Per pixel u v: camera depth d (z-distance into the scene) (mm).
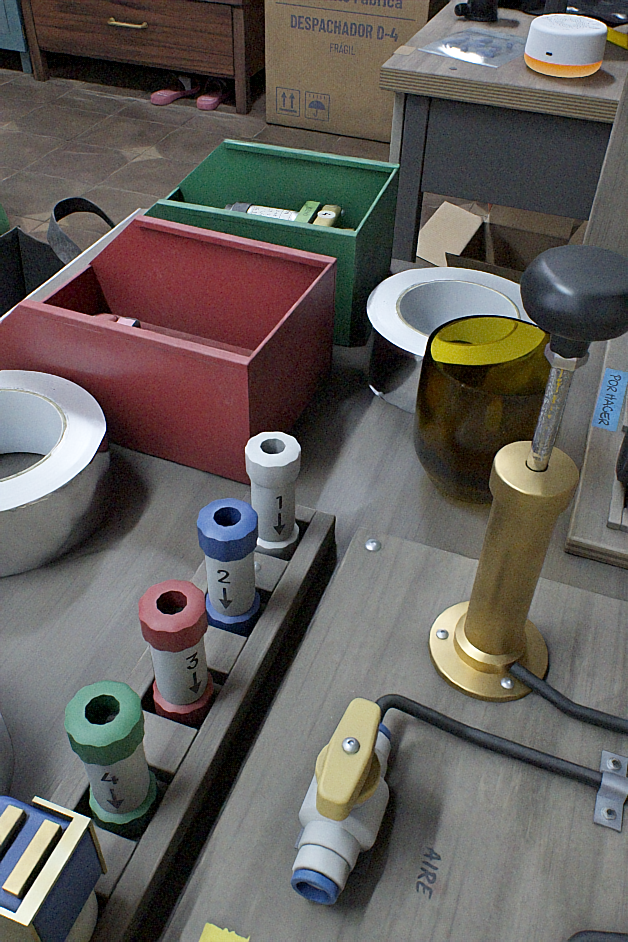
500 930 293
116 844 309
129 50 3222
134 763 296
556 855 313
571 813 325
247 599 380
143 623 315
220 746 341
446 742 346
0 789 331
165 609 330
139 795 310
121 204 2598
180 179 2753
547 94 1040
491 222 1774
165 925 305
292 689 363
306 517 439
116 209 2570
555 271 250
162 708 349
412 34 2781
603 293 243
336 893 282
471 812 324
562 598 406
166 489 477
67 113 3178
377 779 287
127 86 3431
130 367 458
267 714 371
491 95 1064
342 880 284
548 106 1048
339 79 2956
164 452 490
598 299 242
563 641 387
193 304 573
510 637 356
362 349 591
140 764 302
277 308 548
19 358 489
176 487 479
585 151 1084
